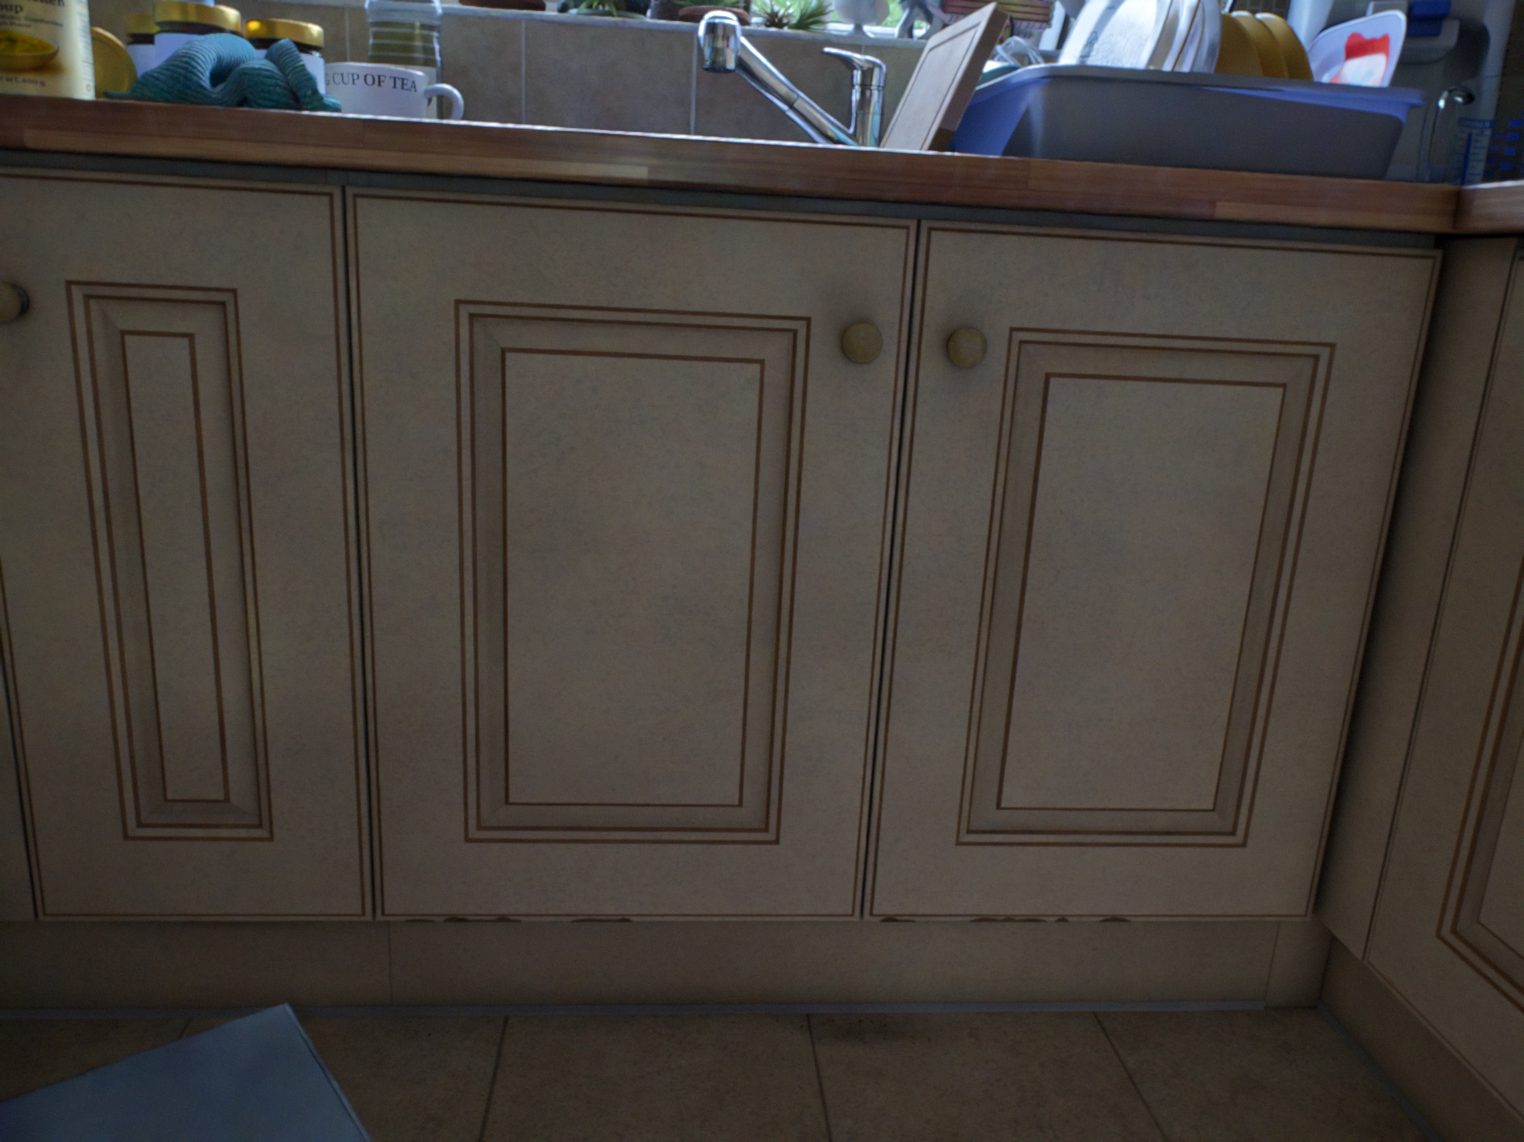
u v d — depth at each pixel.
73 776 1.080
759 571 1.089
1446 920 1.047
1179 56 1.080
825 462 1.060
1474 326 1.032
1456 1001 1.027
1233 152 1.109
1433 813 1.064
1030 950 1.288
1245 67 1.147
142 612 1.051
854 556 1.086
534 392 1.023
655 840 1.149
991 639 1.132
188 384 0.996
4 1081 1.117
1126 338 1.055
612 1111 1.121
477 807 1.128
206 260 0.970
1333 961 1.314
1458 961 1.026
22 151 0.955
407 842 1.126
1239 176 0.993
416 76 1.253
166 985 1.212
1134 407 1.072
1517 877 0.960
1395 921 1.114
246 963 1.213
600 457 1.043
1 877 1.103
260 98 0.981
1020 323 1.041
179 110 0.911
